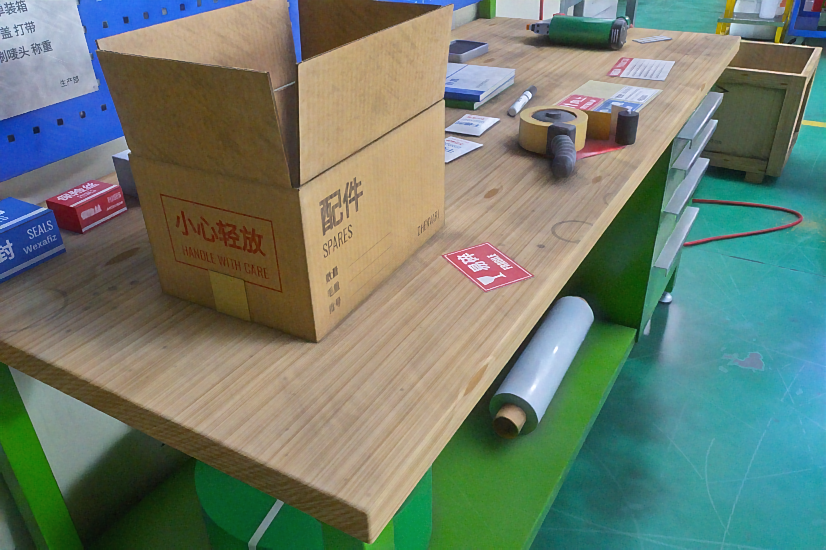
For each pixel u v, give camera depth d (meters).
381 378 0.659
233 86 0.583
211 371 0.675
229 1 1.216
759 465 1.630
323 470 0.561
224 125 0.616
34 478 1.061
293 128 0.940
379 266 0.790
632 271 1.712
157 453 1.390
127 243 0.910
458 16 2.032
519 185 1.038
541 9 2.421
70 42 0.977
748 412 1.785
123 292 0.805
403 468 0.562
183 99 0.622
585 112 1.174
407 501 1.083
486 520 1.275
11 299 0.798
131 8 1.052
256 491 1.109
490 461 1.400
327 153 0.643
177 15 1.128
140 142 0.689
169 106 0.637
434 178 0.867
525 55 1.717
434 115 0.826
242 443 0.590
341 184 0.679
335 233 0.691
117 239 0.921
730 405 1.809
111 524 1.328
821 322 2.115
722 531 1.475
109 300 0.791
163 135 0.665
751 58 3.264
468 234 0.907
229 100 0.595
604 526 1.493
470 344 0.701
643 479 1.603
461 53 1.685
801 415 1.770
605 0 3.649
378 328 0.729
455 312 0.751
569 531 1.485
